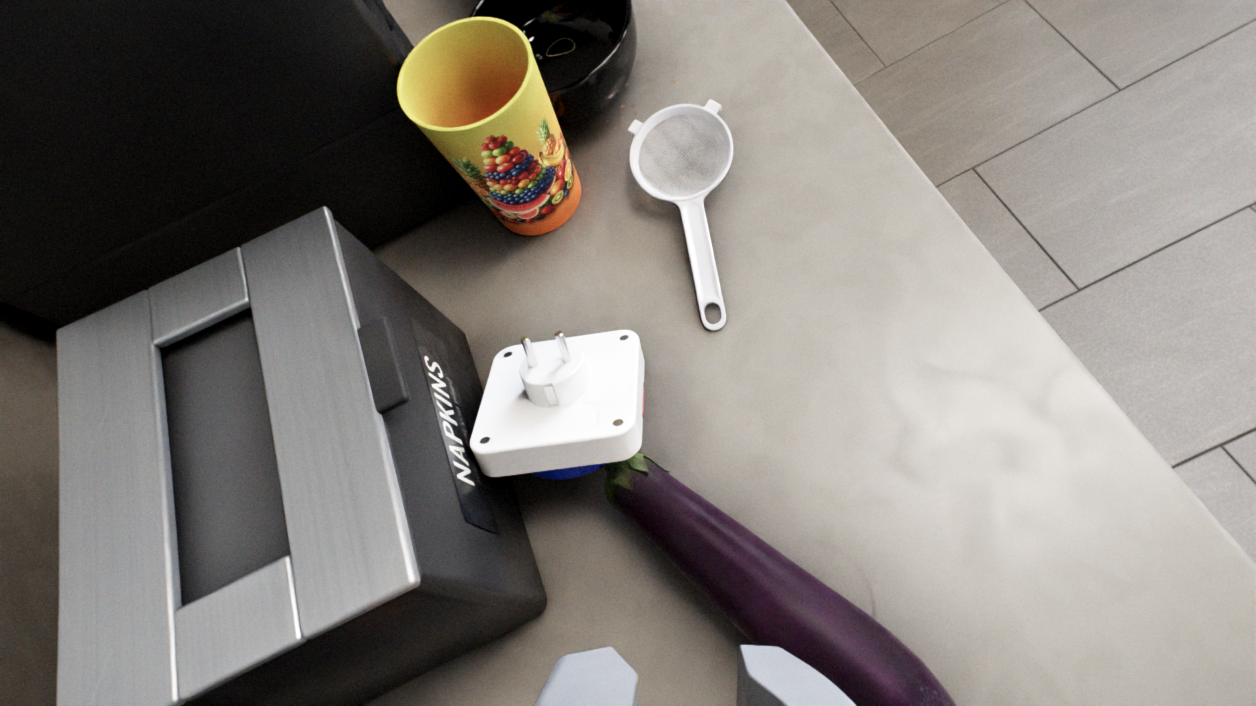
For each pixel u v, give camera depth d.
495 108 0.508
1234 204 1.353
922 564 0.392
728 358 0.462
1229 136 1.405
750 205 0.503
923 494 0.406
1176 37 1.509
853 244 0.474
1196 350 1.270
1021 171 1.467
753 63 0.551
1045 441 0.403
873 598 0.391
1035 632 0.370
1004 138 1.504
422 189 0.527
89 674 0.302
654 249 0.506
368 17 0.420
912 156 1.535
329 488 0.311
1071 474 0.394
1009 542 0.388
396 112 0.468
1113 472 0.391
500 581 0.367
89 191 0.431
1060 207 1.420
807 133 0.516
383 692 0.416
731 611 0.373
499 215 0.514
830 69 0.533
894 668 0.336
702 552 0.382
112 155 0.419
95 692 0.298
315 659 0.315
